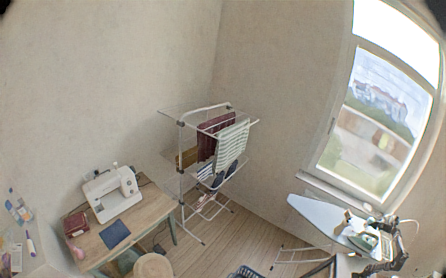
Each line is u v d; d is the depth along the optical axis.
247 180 1.897
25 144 0.426
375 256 0.601
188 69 1.322
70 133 0.706
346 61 0.884
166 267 0.928
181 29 1.034
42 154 0.556
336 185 1.344
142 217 0.966
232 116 1.302
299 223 1.523
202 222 1.813
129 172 0.957
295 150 1.395
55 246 0.545
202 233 1.684
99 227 0.804
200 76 1.489
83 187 0.735
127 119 1.053
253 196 1.935
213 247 1.550
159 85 1.159
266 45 1.162
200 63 1.402
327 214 0.995
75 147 0.767
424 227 0.474
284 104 1.299
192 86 1.467
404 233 0.717
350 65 0.874
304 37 0.941
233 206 2.086
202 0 0.994
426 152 0.515
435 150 0.388
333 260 0.772
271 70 1.241
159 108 1.266
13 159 0.351
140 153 1.290
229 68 1.473
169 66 1.145
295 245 1.613
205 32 1.241
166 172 1.690
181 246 1.504
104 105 0.852
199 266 1.341
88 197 0.713
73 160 0.778
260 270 1.348
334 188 1.330
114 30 0.646
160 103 1.251
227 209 2.011
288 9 0.887
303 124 1.260
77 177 0.836
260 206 1.926
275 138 1.480
